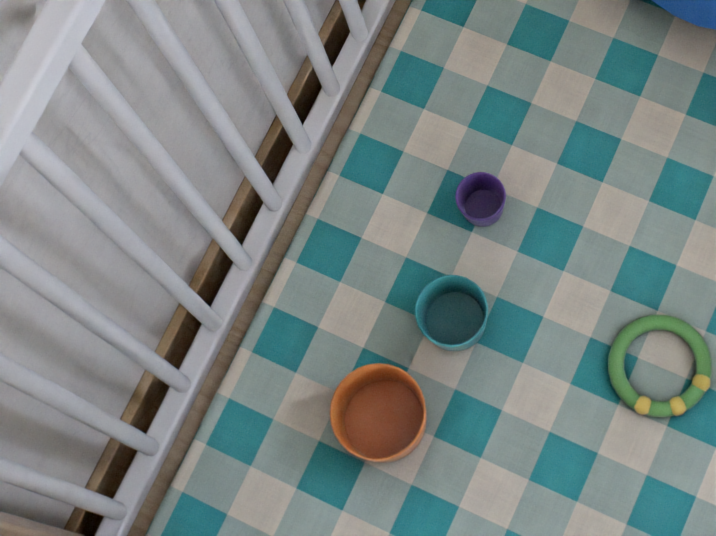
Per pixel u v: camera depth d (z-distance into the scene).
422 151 1.491
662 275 1.422
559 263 1.436
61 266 1.187
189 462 1.400
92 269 1.246
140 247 1.188
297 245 1.468
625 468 1.360
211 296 1.514
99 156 1.179
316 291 1.449
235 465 1.395
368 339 1.427
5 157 0.924
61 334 1.235
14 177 1.061
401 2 1.574
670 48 1.505
